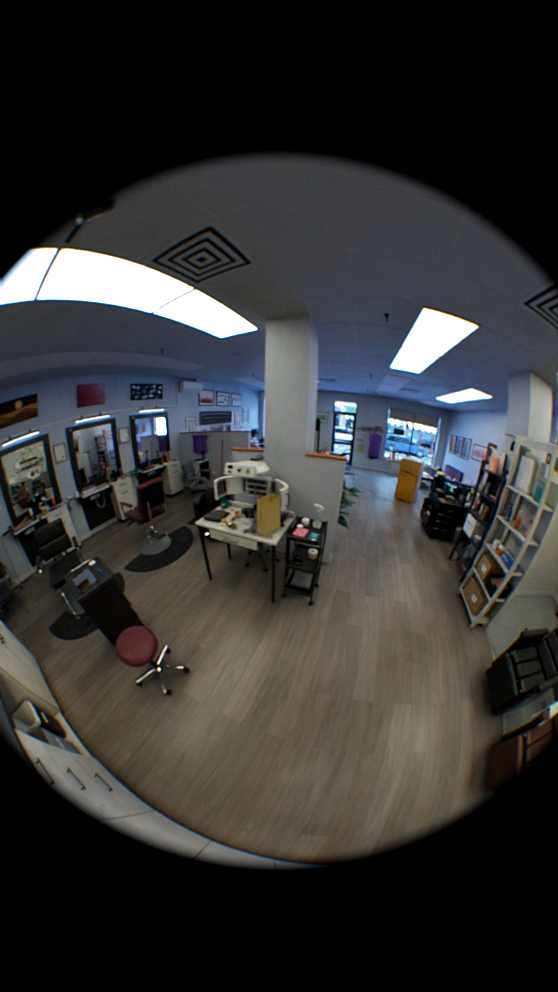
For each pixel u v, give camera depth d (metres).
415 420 6.431
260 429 8.895
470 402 3.297
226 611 1.922
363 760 0.585
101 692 0.811
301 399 1.981
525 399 0.925
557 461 0.865
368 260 0.547
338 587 2.265
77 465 2.433
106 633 1.056
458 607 1.718
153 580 2.196
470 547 2.070
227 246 0.491
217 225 0.292
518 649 0.622
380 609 1.916
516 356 0.682
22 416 1.154
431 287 0.575
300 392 1.952
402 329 1.404
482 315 0.536
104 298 0.589
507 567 1.129
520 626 1.073
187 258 0.531
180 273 0.674
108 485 2.929
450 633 1.438
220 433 4.387
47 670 0.659
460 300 0.539
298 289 1.055
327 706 1.054
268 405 2.129
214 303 1.216
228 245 0.486
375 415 6.945
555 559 1.036
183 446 4.917
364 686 1.171
